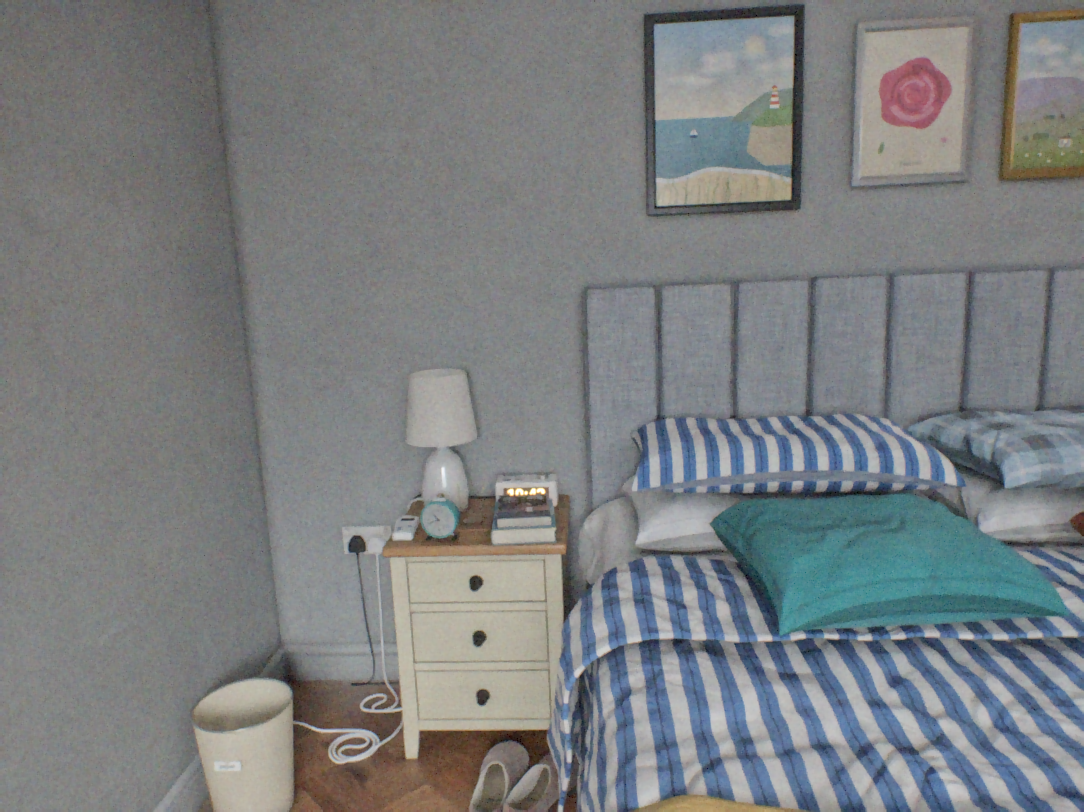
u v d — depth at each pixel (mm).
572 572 2322
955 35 1975
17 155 1353
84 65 1543
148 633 1705
